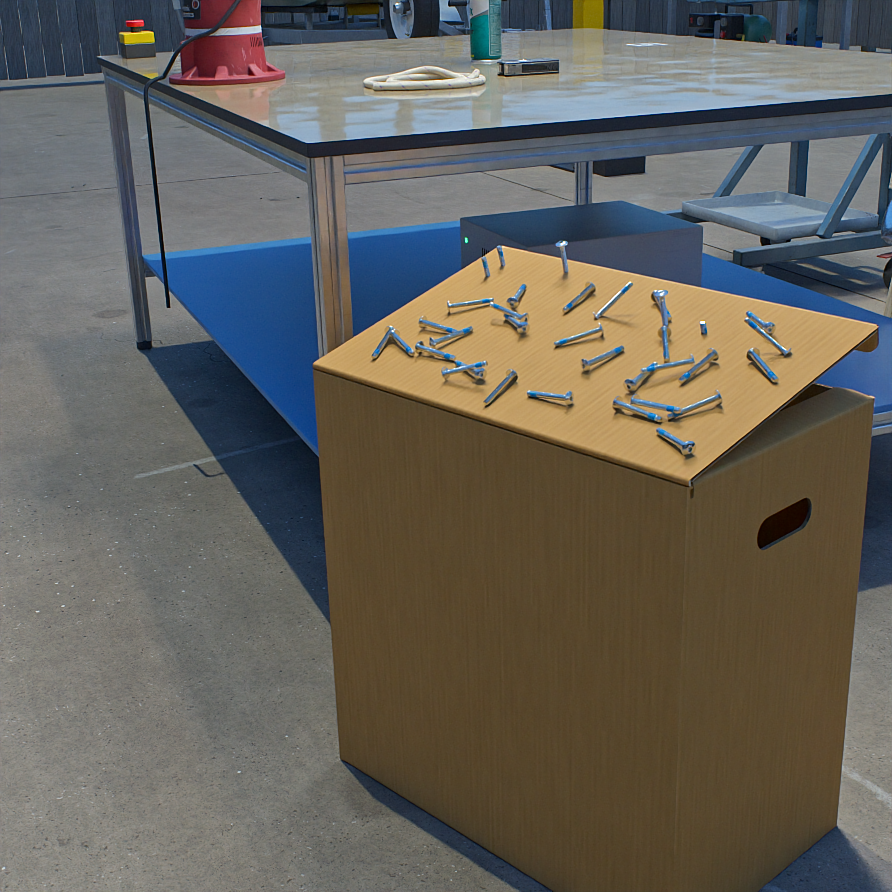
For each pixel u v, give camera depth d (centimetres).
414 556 139.0
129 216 320.8
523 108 184.4
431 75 227.0
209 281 299.0
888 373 221.4
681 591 112.8
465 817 144.9
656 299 137.2
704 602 115.2
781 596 124.5
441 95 204.0
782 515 139.9
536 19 1199.2
